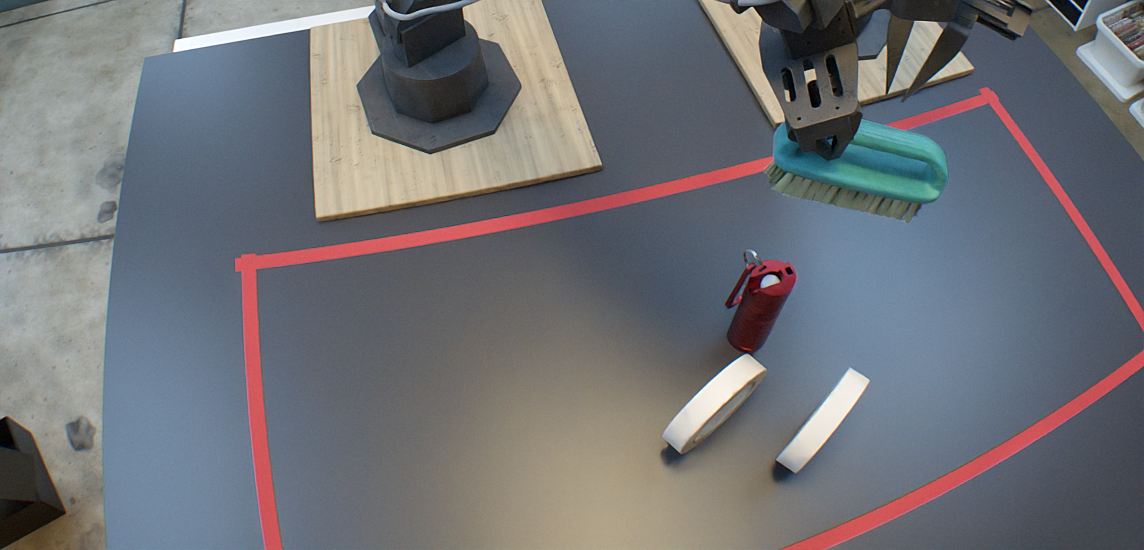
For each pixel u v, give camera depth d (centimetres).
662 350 71.3
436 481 59.3
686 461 61.6
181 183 84.8
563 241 81.8
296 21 109.8
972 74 102.2
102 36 229.9
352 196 83.9
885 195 54.3
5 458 91.4
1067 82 100.4
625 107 97.7
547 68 101.2
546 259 79.9
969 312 72.4
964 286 75.2
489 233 82.3
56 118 198.9
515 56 102.9
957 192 85.8
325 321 72.2
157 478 54.8
